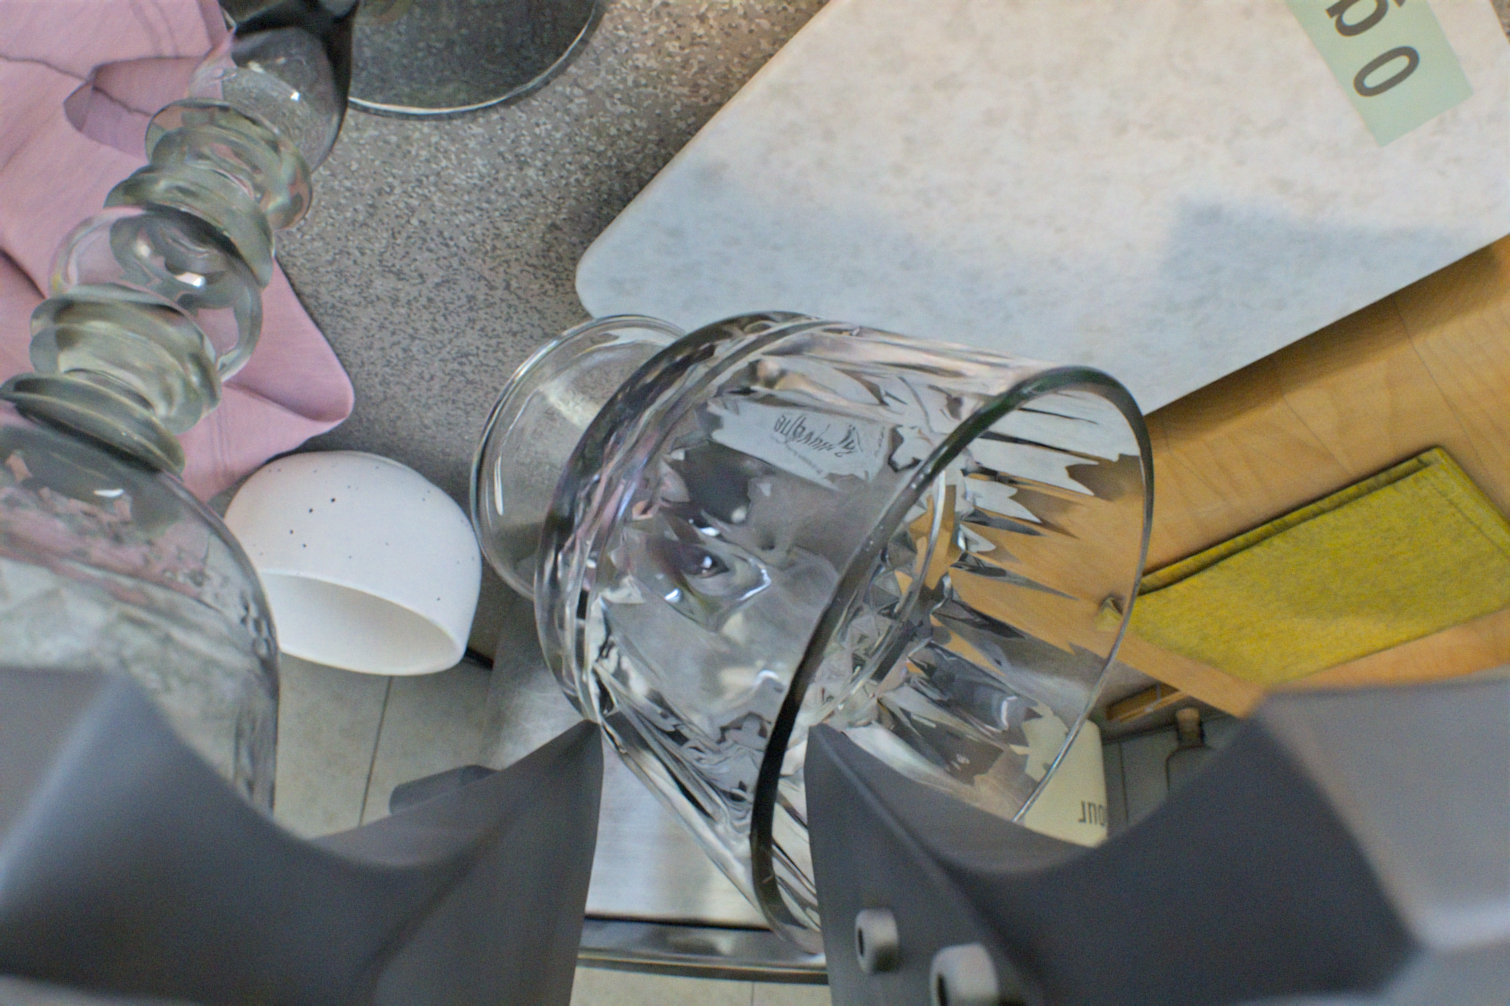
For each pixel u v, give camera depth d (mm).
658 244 234
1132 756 645
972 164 206
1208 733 607
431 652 394
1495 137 180
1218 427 284
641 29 199
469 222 254
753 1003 617
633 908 311
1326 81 176
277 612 386
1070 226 220
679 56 205
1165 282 234
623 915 312
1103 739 661
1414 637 398
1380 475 293
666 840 322
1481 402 258
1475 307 226
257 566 311
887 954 79
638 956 299
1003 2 170
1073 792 580
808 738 137
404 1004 52
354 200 247
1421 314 239
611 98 216
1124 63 179
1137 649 446
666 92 214
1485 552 322
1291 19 164
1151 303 241
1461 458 286
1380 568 338
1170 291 236
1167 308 242
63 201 209
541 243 260
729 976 508
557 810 101
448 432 348
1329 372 258
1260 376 277
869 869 92
